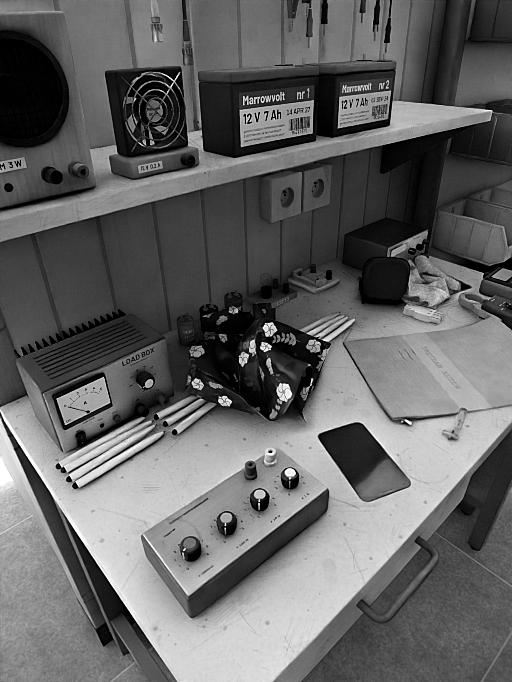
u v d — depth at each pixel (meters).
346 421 0.663
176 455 0.616
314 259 1.095
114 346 0.634
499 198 1.344
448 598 1.222
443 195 1.200
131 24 0.616
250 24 0.735
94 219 0.693
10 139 0.387
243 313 0.794
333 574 0.474
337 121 0.659
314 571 0.477
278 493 0.507
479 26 0.946
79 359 0.611
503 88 1.196
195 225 0.824
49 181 0.412
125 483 0.578
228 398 0.665
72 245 0.686
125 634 0.990
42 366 0.597
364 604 0.519
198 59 0.701
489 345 0.796
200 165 0.537
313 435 0.642
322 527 0.521
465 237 1.155
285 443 0.630
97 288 0.743
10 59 0.367
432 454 0.607
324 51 0.861
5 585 1.275
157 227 0.774
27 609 1.218
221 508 0.492
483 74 1.099
